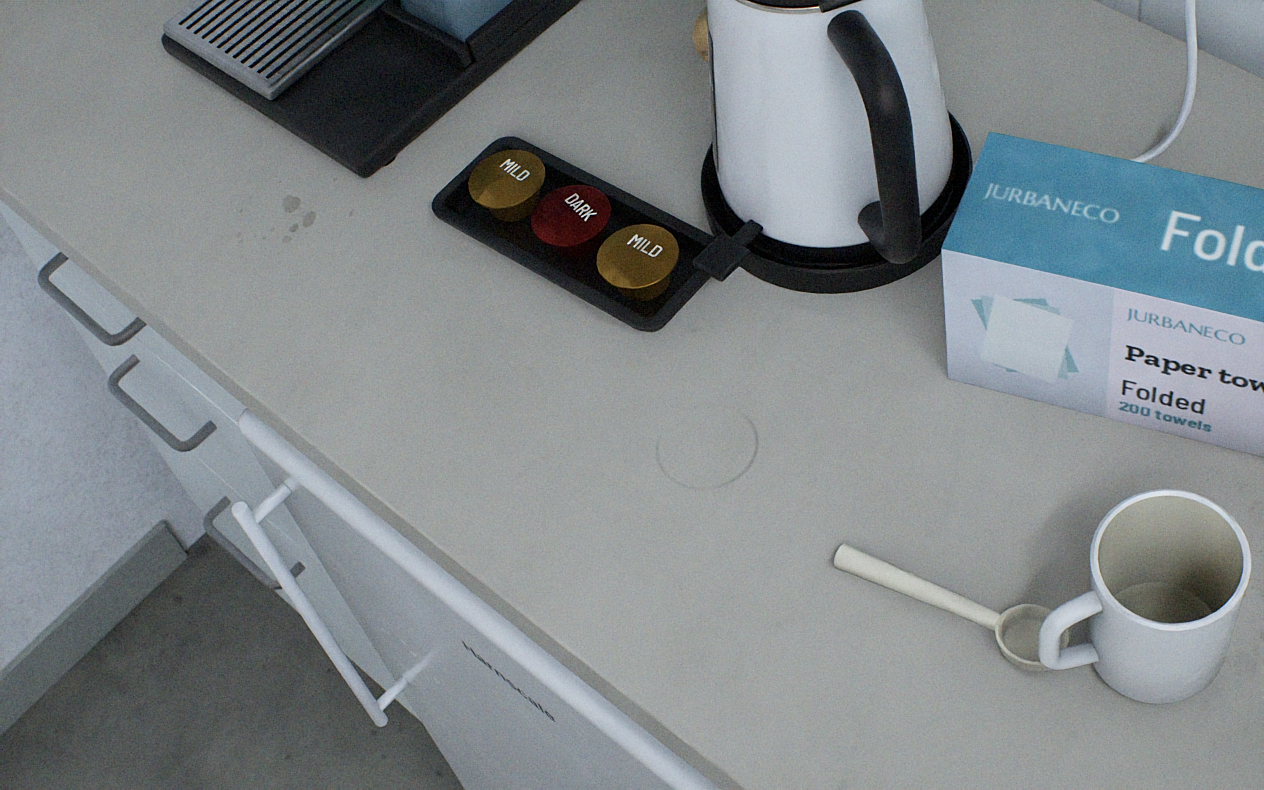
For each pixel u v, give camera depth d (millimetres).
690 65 1228
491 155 1166
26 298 1804
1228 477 951
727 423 1037
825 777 892
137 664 2109
